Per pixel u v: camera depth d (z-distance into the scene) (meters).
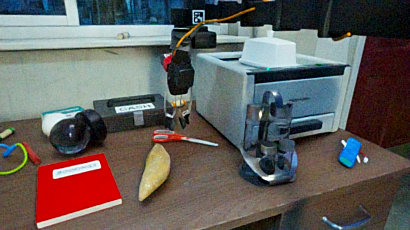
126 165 0.689
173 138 0.818
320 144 0.814
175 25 0.624
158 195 0.579
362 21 0.306
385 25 0.285
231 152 0.760
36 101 0.964
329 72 0.782
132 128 0.892
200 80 0.960
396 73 1.692
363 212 0.705
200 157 0.732
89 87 1.016
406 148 2.037
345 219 0.712
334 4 0.334
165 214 0.526
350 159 0.685
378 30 0.292
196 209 0.540
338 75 0.801
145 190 0.536
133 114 0.873
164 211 0.533
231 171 0.670
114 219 0.511
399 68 1.678
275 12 0.422
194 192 0.591
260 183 0.623
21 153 0.738
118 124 0.867
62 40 0.933
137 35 1.106
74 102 1.014
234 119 0.758
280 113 0.613
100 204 0.529
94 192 0.563
